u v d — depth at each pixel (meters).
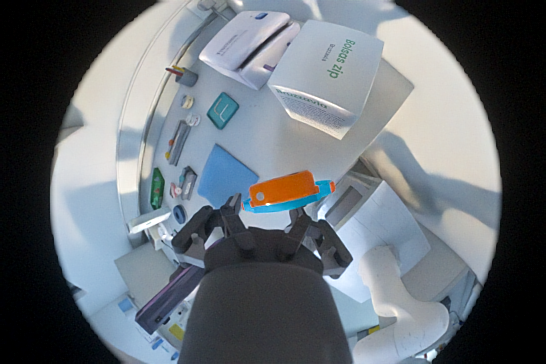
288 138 0.228
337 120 0.125
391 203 0.326
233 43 0.114
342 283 0.452
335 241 0.101
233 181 0.283
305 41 0.076
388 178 0.670
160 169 0.410
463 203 0.108
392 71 0.113
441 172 0.177
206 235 0.107
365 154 0.751
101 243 0.268
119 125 0.171
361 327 1.303
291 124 0.219
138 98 0.175
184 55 0.193
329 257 0.093
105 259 0.306
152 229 0.487
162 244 0.548
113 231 0.354
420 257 0.299
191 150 0.318
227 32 0.107
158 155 0.399
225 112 0.251
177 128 0.290
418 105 0.131
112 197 0.294
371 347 0.105
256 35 0.102
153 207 0.493
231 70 0.154
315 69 0.086
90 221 0.180
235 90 0.234
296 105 0.141
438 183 0.213
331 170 0.217
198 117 0.271
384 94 0.141
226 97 0.241
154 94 0.214
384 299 0.194
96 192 0.195
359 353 0.112
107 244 0.318
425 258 0.347
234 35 0.107
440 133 0.115
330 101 0.093
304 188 0.130
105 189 0.241
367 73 0.070
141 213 0.525
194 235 0.080
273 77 0.102
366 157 0.778
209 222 0.115
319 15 0.087
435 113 0.097
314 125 0.197
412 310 0.103
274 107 0.220
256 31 0.098
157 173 0.396
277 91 0.117
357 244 0.397
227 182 0.290
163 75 0.188
